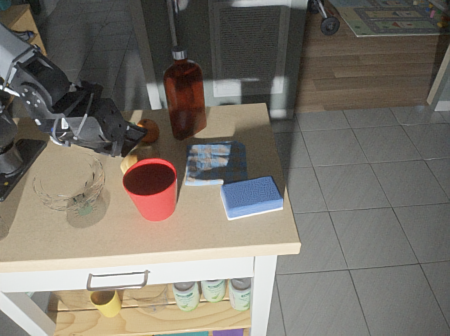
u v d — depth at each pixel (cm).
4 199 70.4
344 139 220.0
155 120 88.6
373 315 141.3
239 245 61.6
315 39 321.8
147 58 198.0
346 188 190.6
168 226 64.9
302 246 165.2
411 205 181.4
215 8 180.9
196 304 95.1
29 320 82.1
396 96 252.8
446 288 148.2
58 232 64.6
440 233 168.4
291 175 198.6
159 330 93.5
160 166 65.7
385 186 191.1
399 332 136.0
